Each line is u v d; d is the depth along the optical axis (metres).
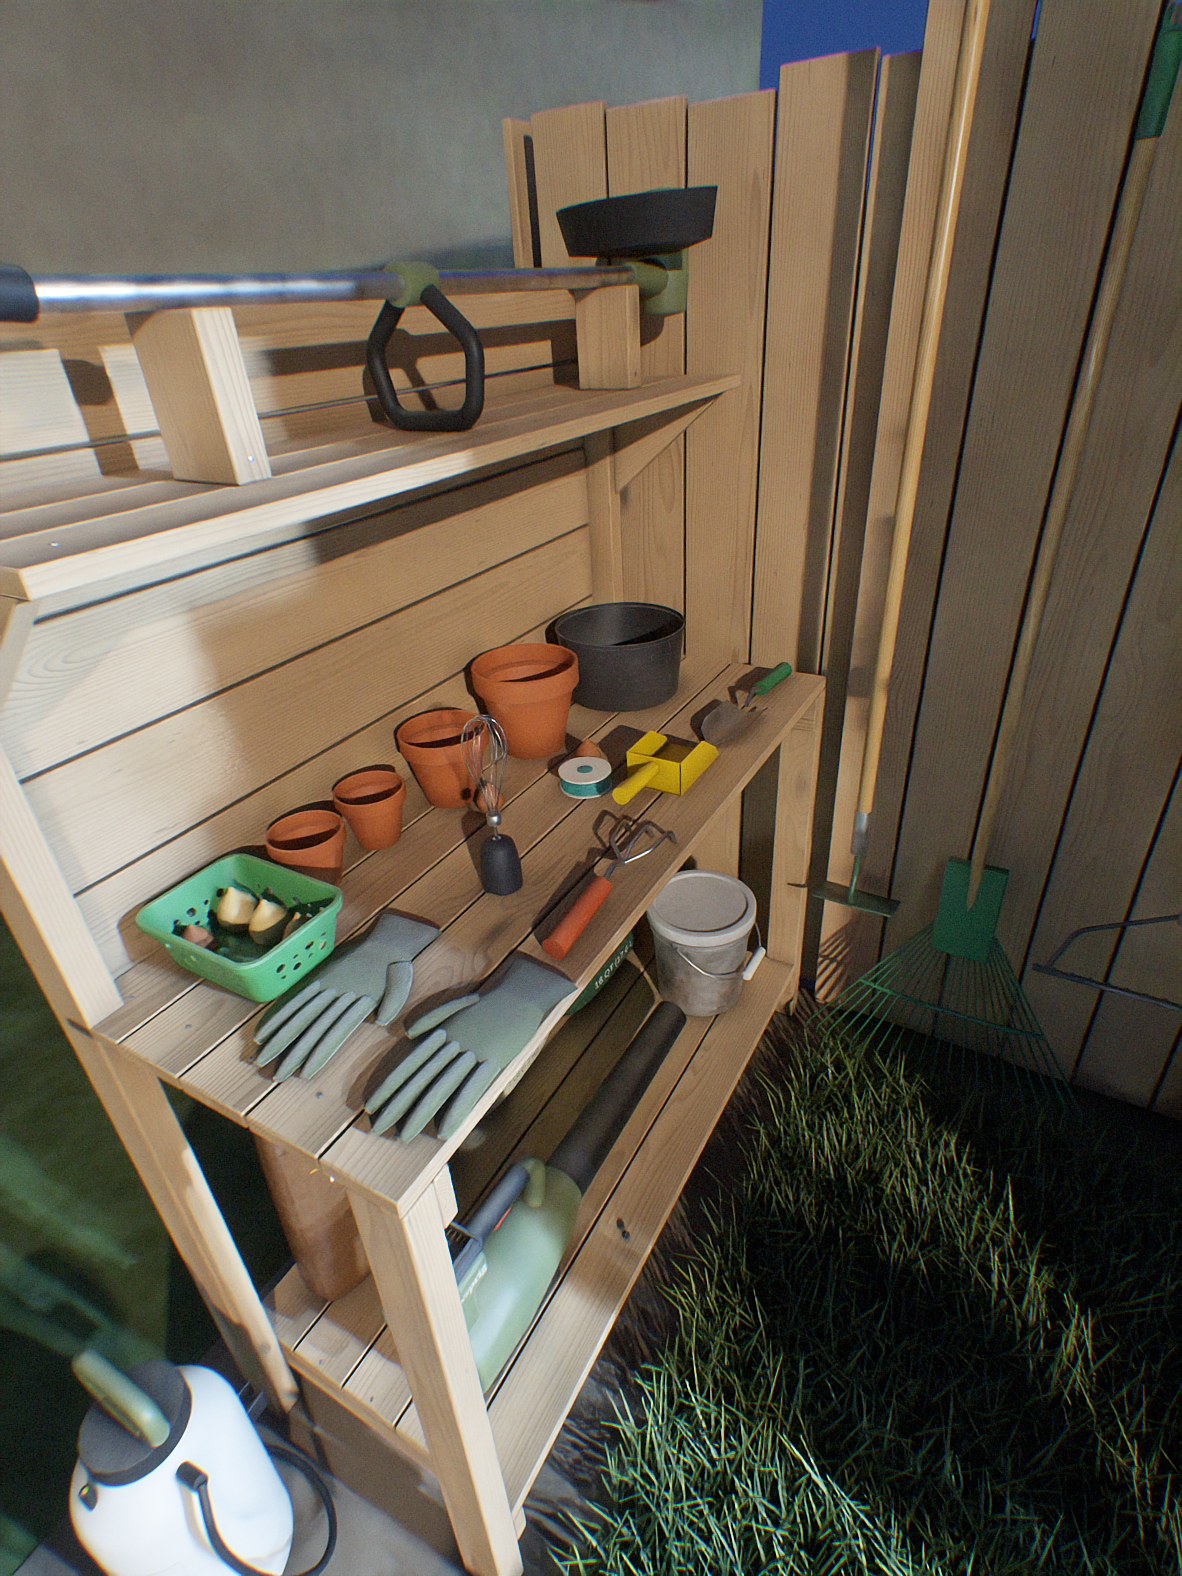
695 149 1.343
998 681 1.435
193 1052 0.853
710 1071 1.650
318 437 0.998
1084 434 1.121
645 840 1.133
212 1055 0.847
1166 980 1.535
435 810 1.232
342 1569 1.169
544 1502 1.216
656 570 1.723
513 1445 1.139
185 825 0.992
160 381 0.726
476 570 1.357
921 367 1.170
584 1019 1.786
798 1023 1.953
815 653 1.633
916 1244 1.497
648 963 1.928
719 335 1.451
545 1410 1.171
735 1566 1.102
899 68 1.177
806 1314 1.409
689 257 1.419
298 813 1.085
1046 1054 1.736
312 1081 0.811
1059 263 1.146
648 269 1.292
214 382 0.697
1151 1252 1.471
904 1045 1.882
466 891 1.057
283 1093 0.801
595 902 0.982
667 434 1.486
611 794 1.242
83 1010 0.880
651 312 1.369
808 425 1.446
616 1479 1.184
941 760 1.552
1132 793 1.413
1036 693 1.414
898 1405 1.239
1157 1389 1.241
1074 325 1.167
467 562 1.333
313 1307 1.309
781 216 1.325
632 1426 1.220
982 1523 1.136
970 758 1.522
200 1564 1.014
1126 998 1.590
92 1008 0.888
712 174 1.347
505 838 1.031
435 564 1.269
